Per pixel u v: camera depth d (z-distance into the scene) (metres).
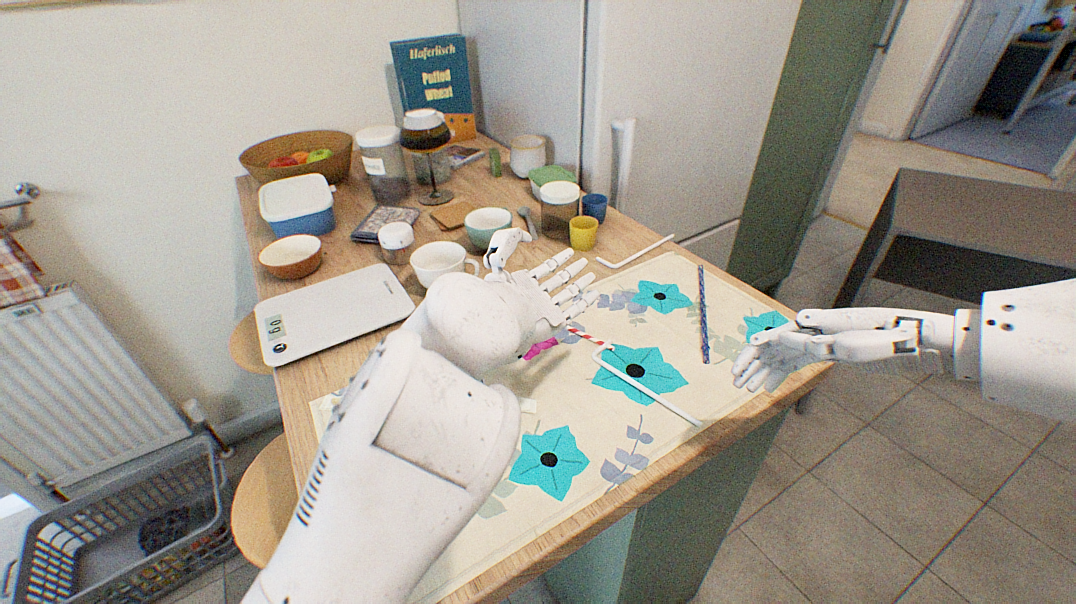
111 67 0.991
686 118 1.048
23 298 1.045
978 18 3.082
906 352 0.323
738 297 0.697
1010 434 1.490
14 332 1.091
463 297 0.310
